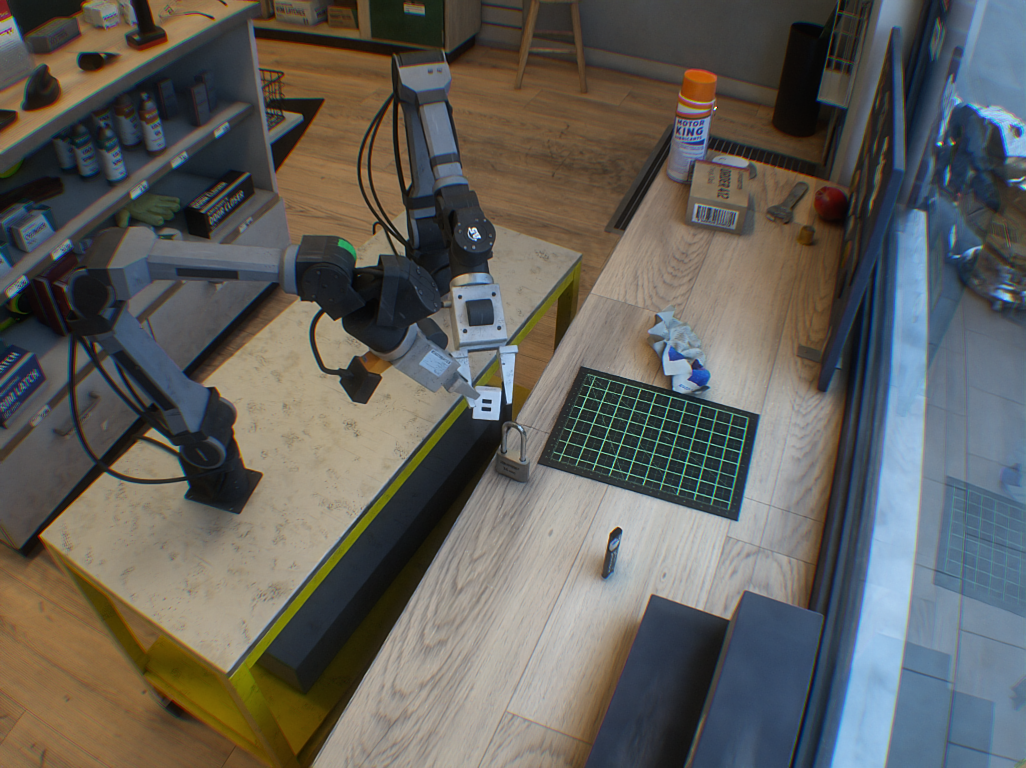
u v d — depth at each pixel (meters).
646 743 0.821
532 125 3.324
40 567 1.748
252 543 1.092
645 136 3.289
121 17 1.850
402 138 3.220
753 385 1.315
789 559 1.073
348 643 1.429
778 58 3.418
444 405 1.288
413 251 1.420
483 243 1.112
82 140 1.725
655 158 3.144
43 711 1.494
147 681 1.392
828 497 1.150
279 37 4.026
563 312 1.672
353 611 1.409
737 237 1.623
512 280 1.521
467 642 0.981
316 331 1.408
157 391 0.982
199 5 1.876
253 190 2.223
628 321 1.421
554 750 0.883
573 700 0.928
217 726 1.313
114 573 1.044
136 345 0.943
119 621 1.267
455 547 1.081
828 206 1.640
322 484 1.170
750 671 0.808
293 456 1.206
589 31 3.711
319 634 1.331
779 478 1.175
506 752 0.881
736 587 1.042
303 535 1.105
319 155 3.116
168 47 1.661
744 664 0.814
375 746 0.881
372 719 0.904
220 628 0.996
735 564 1.068
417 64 1.237
